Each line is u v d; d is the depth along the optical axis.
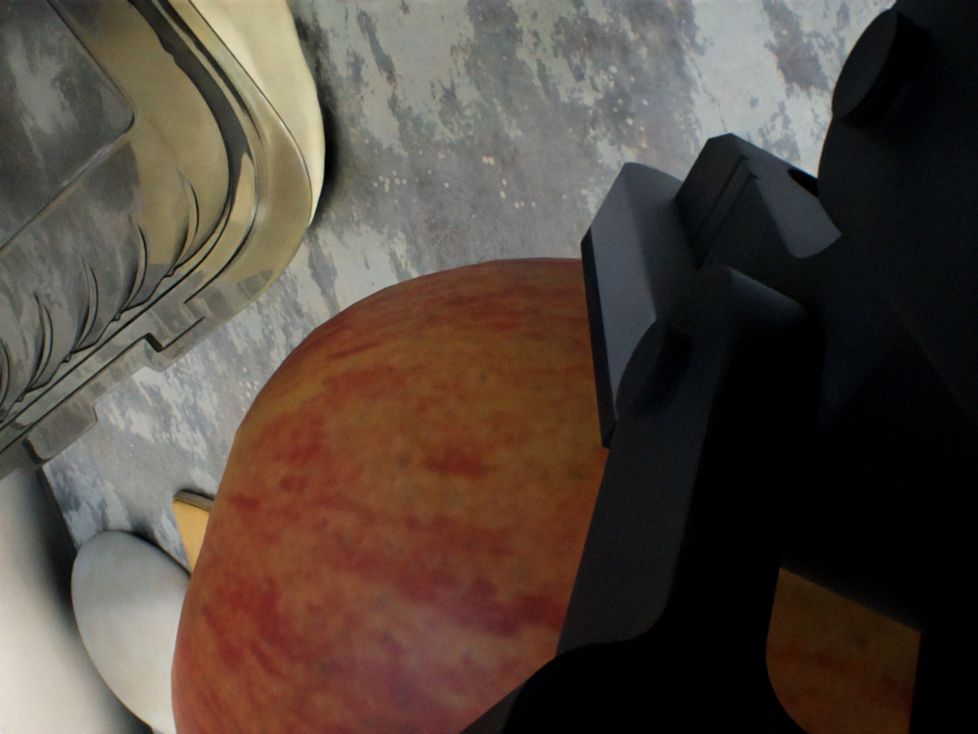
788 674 0.103
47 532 0.849
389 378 0.117
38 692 0.858
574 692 0.056
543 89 0.459
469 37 0.469
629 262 0.096
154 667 0.777
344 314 0.130
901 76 0.058
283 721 0.113
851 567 0.071
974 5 0.055
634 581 0.065
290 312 0.605
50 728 0.867
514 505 0.108
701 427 0.065
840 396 0.065
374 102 0.512
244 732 0.116
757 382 0.067
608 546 0.070
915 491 0.067
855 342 0.066
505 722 0.055
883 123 0.059
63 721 0.873
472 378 0.115
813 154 0.403
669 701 0.058
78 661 0.875
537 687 0.056
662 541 0.064
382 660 0.109
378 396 0.117
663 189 0.110
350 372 0.120
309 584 0.113
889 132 0.058
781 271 0.080
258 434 0.123
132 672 0.790
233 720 0.117
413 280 0.130
